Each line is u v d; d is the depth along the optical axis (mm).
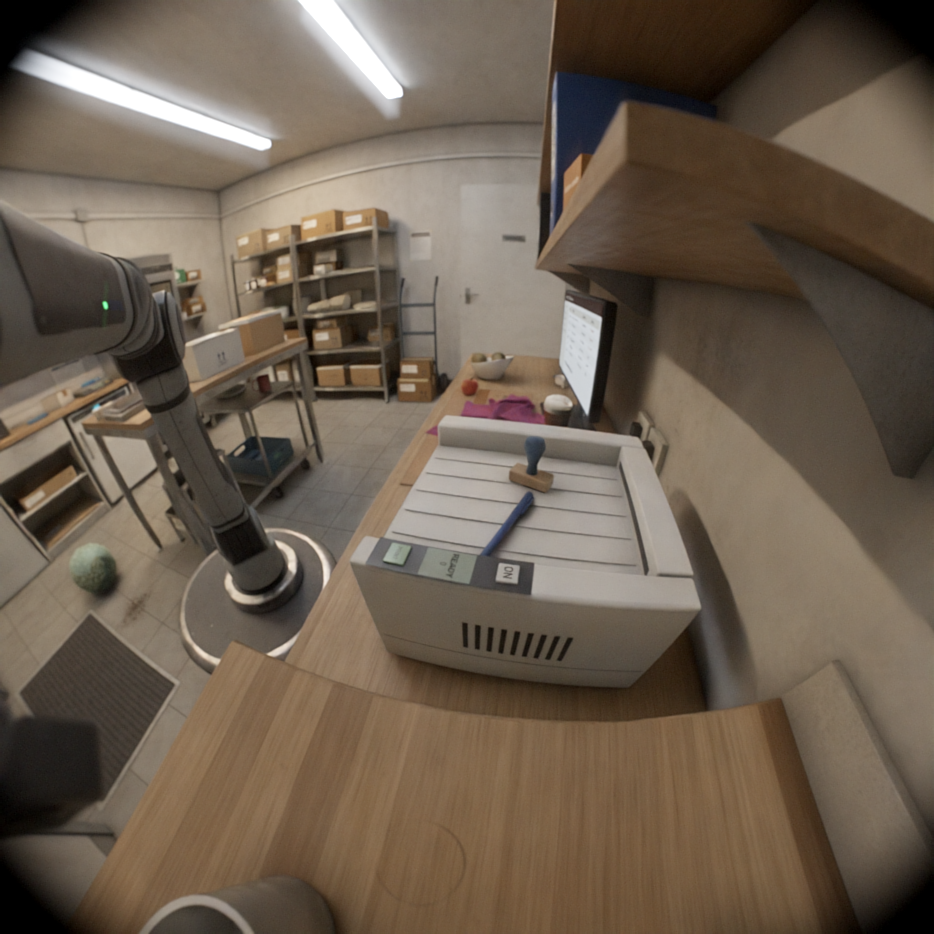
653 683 370
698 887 88
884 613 121
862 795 76
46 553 1054
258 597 744
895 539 125
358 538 627
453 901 101
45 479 1192
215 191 2283
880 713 97
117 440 1661
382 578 309
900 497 124
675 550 316
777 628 245
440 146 2089
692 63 195
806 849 82
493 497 462
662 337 662
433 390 3167
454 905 99
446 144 2073
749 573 322
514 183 2242
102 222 1266
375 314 3144
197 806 121
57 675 614
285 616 757
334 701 231
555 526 412
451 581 293
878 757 80
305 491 1950
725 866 94
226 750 168
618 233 192
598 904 93
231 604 758
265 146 1647
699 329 486
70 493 1493
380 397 3291
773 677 225
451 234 2602
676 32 154
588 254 393
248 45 628
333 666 400
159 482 1974
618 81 260
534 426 561
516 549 380
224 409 1515
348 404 3154
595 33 189
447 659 389
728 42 142
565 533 401
